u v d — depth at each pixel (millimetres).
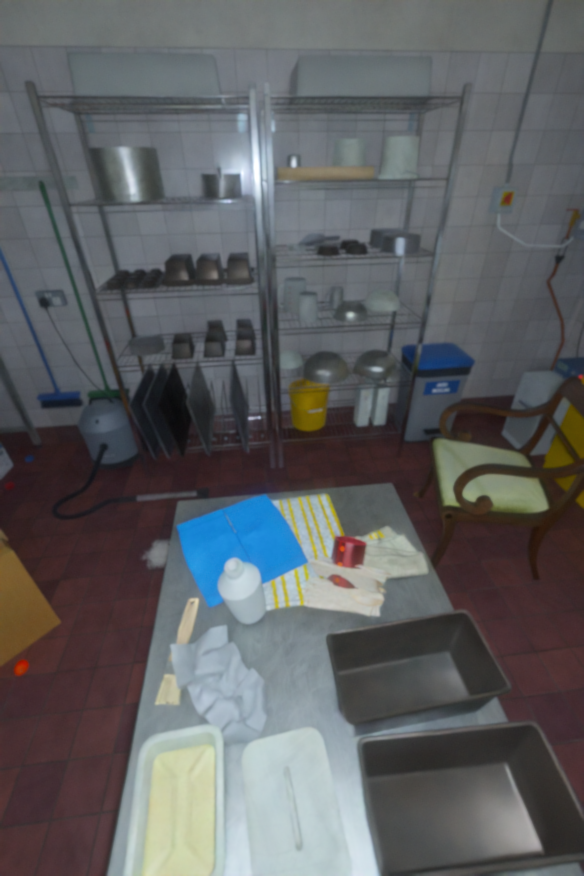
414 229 2314
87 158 1920
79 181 2001
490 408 1903
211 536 953
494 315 2689
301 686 677
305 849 505
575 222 2394
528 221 2360
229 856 509
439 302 2591
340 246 2102
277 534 952
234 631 760
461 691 667
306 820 528
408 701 655
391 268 2429
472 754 564
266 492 2408
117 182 1696
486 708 646
